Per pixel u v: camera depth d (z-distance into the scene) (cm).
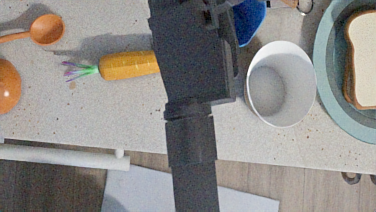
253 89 79.8
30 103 78.5
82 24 79.5
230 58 51.2
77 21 79.5
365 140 78.9
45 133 78.4
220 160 170.9
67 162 97.4
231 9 61.2
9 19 79.0
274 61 76.9
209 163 49.8
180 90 49.5
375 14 78.0
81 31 79.4
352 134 78.9
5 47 78.8
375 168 80.4
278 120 73.9
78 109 78.8
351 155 80.4
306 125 80.3
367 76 77.3
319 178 172.1
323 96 79.0
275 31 80.8
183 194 49.4
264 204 169.6
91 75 79.2
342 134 80.5
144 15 80.0
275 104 79.8
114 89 79.2
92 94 79.0
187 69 49.4
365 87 77.2
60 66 79.0
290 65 74.9
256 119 80.0
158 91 79.5
